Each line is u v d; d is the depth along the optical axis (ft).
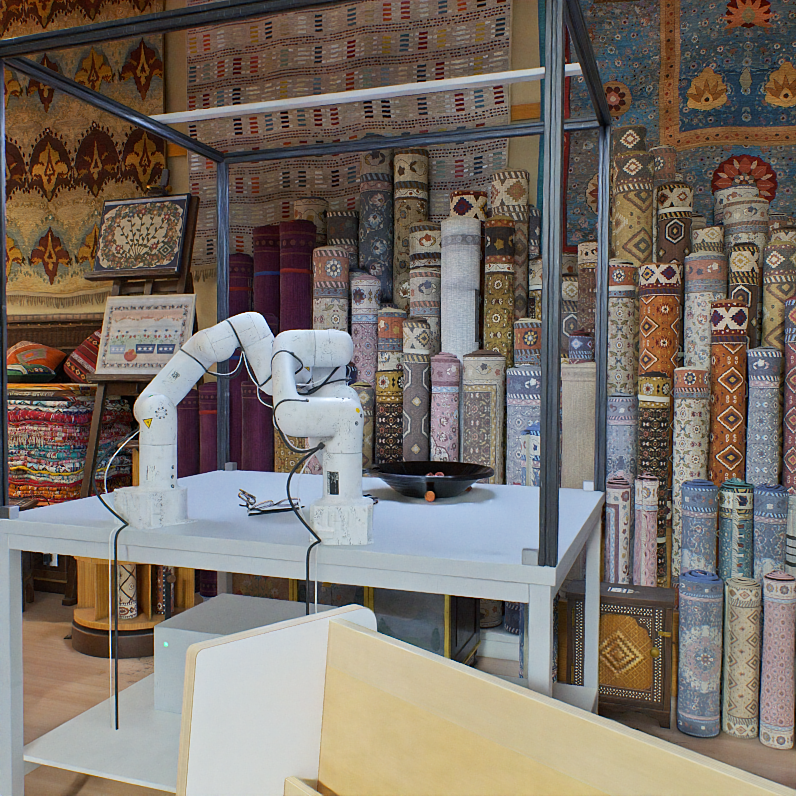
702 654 7.970
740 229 9.893
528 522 5.794
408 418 10.555
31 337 15.673
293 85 13.507
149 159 14.603
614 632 8.378
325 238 12.904
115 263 13.339
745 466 9.279
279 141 13.681
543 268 4.411
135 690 7.232
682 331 10.205
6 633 5.858
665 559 9.146
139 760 5.932
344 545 4.985
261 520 5.806
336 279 11.423
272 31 13.562
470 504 6.572
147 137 14.586
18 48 5.603
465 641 9.156
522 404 10.014
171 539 5.302
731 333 8.826
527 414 9.999
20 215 15.661
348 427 5.103
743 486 8.367
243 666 2.673
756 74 11.012
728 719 8.089
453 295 10.786
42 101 15.285
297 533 5.347
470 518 5.939
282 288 11.771
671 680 8.615
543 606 4.506
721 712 8.514
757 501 8.199
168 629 6.749
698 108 11.294
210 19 5.090
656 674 8.229
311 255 11.780
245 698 2.683
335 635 2.882
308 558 4.824
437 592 4.717
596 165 11.795
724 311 8.844
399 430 10.796
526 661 8.706
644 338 9.688
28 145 15.518
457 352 10.802
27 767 6.033
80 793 6.883
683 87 11.358
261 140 13.806
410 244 11.809
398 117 12.894
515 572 4.521
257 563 5.124
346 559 4.874
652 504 8.762
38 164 15.475
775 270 9.104
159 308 12.841
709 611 7.943
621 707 8.363
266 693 2.739
